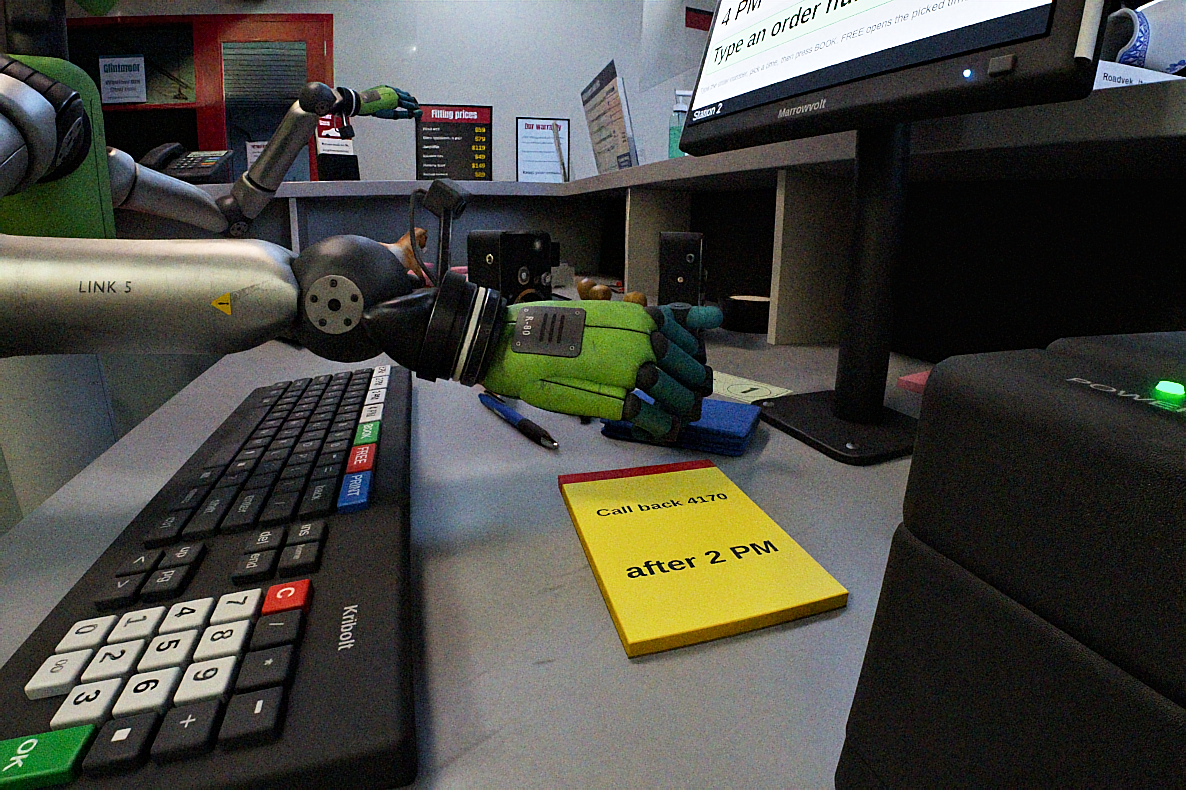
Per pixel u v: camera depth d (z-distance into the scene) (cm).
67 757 11.4
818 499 32.5
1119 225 47.7
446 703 17.2
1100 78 42.0
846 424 43.2
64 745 11.7
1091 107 33.9
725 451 38.6
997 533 8.9
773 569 24.2
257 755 12.5
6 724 12.5
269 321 26.2
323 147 140.7
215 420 42.0
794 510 31.2
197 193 97.4
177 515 24.1
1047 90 21.4
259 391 46.6
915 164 56.2
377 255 28.5
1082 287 51.4
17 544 22.9
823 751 15.6
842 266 78.1
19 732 12.4
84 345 24.6
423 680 18.1
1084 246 51.1
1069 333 52.7
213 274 25.2
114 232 66.3
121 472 31.7
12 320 22.4
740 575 23.8
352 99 107.0
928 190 69.7
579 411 31.1
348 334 27.5
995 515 8.9
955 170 57.6
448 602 22.5
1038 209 55.7
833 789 14.3
